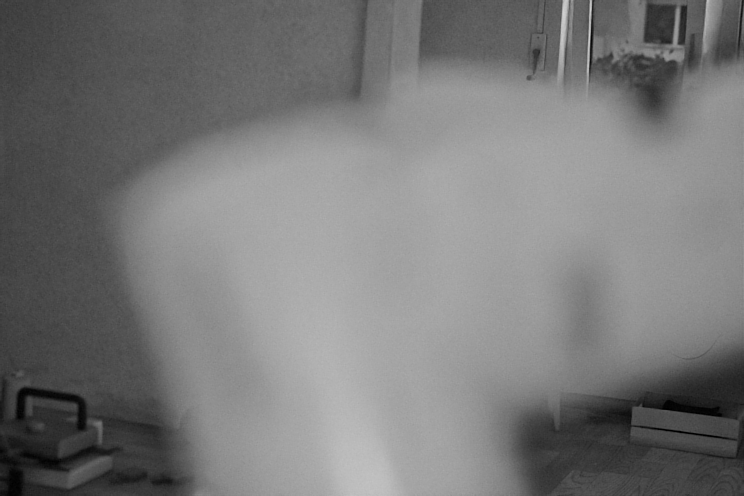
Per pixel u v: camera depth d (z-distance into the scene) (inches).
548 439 232.35
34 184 118.34
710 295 16.08
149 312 15.73
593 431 238.89
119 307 116.85
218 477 14.97
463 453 14.73
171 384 15.58
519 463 218.06
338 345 14.55
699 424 228.54
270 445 14.52
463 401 15.00
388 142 15.64
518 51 250.76
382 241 14.99
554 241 15.38
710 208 15.93
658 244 15.72
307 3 108.93
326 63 108.90
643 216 15.71
